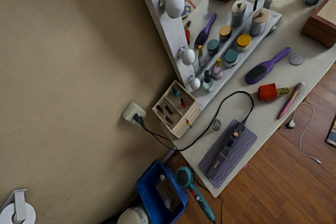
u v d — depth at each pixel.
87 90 0.451
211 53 0.685
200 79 0.752
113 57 0.445
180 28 0.444
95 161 0.697
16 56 0.300
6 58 0.291
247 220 1.137
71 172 0.626
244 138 0.653
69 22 0.326
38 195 0.574
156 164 1.280
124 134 0.729
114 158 0.801
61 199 0.691
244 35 0.707
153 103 0.743
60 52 0.347
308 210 1.019
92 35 0.372
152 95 0.696
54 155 0.512
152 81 0.635
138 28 0.445
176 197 1.378
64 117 0.452
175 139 0.784
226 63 0.722
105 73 0.458
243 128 0.635
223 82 0.731
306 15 0.697
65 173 0.605
